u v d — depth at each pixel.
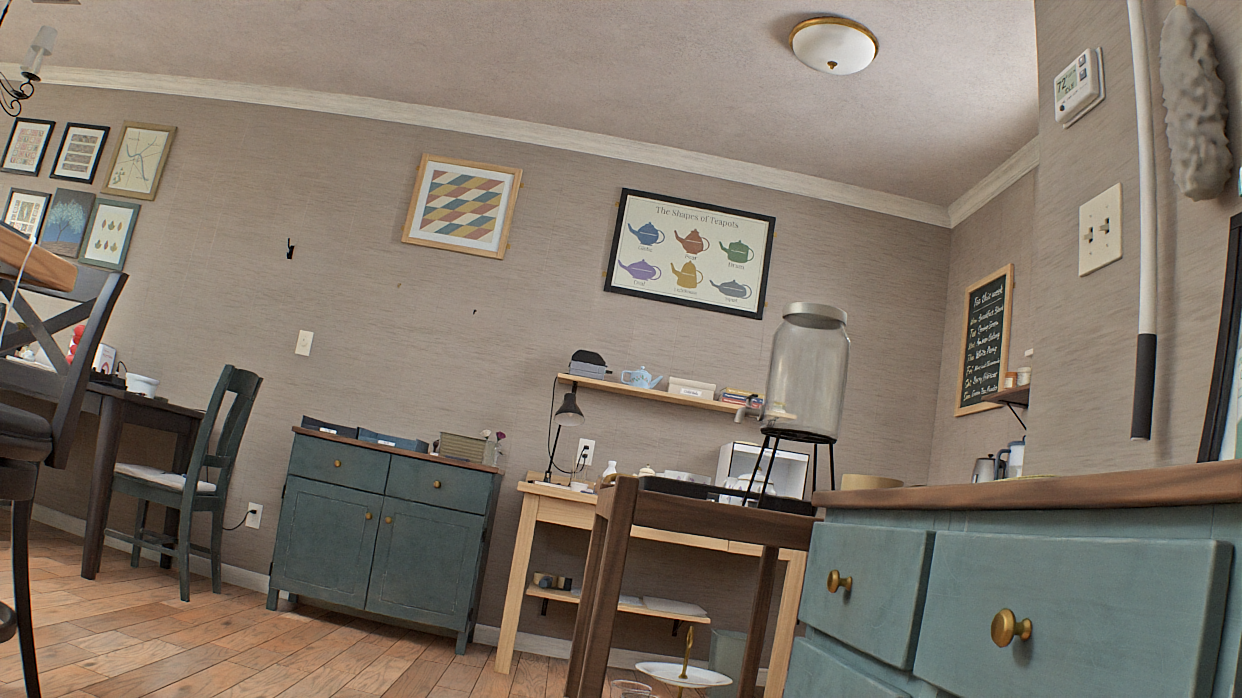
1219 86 0.825
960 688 0.642
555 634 3.738
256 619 3.062
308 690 2.298
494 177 4.090
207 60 3.827
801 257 4.138
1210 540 0.387
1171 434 0.887
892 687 0.806
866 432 4.005
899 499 0.878
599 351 3.986
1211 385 0.752
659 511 1.251
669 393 3.791
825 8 2.749
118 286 1.639
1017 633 0.560
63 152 3.957
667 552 3.841
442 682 2.808
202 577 3.598
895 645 0.802
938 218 4.218
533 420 3.907
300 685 2.327
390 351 3.916
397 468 3.444
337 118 4.105
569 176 4.129
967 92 3.069
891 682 0.832
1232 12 0.826
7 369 1.549
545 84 3.690
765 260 4.097
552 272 4.037
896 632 0.808
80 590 2.591
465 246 4.007
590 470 3.884
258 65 3.839
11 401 3.711
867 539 0.955
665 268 4.066
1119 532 0.506
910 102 3.251
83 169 3.951
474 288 3.998
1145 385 0.904
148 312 3.858
